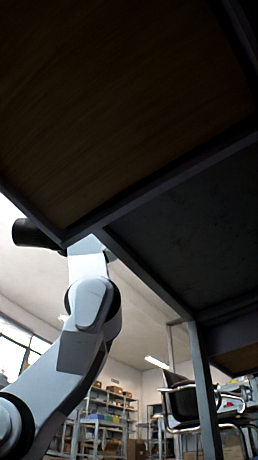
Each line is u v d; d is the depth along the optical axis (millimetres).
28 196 427
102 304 509
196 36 258
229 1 209
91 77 297
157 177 411
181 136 354
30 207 431
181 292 843
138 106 325
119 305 544
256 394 1464
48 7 232
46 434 353
